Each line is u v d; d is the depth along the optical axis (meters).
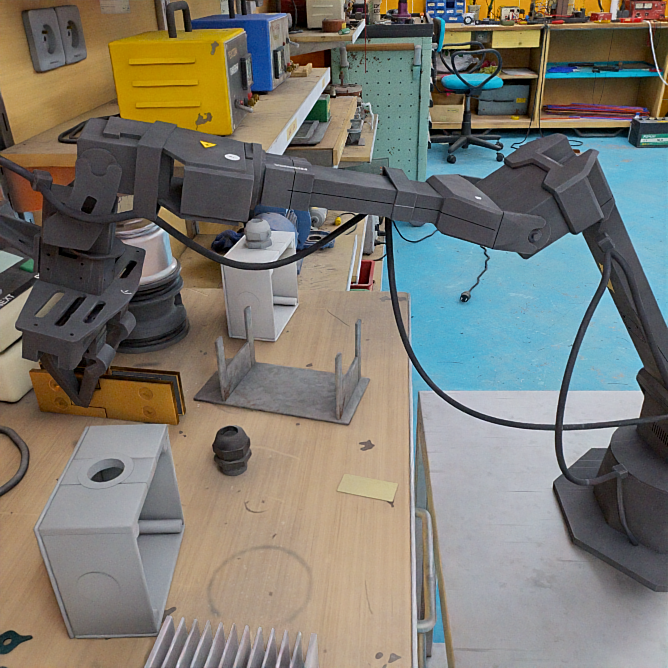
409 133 3.211
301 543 0.428
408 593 0.392
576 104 5.287
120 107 0.891
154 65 0.863
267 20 1.164
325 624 0.375
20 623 0.381
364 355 0.633
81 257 0.473
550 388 2.136
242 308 0.649
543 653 0.574
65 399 0.553
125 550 0.337
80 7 1.146
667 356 0.584
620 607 0.612
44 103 1.037
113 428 0.400
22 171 0.428
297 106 1.123
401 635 0.367
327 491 0.470
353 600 0.389
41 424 0.550
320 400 0.563
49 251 0.473
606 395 0.910
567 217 0.472
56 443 0.527
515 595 0.627
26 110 0.988
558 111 5.268
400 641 0.364
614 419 0.862
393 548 0.422
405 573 0.405
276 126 0.985
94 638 0.371
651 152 4.675
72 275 0.481
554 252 3.128
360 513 0.450
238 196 0.430
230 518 0.450
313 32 2.400
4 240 0.471
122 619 0.363
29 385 0.580
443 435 0.843
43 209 0.449
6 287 0.575
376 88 3.125
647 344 0.577
